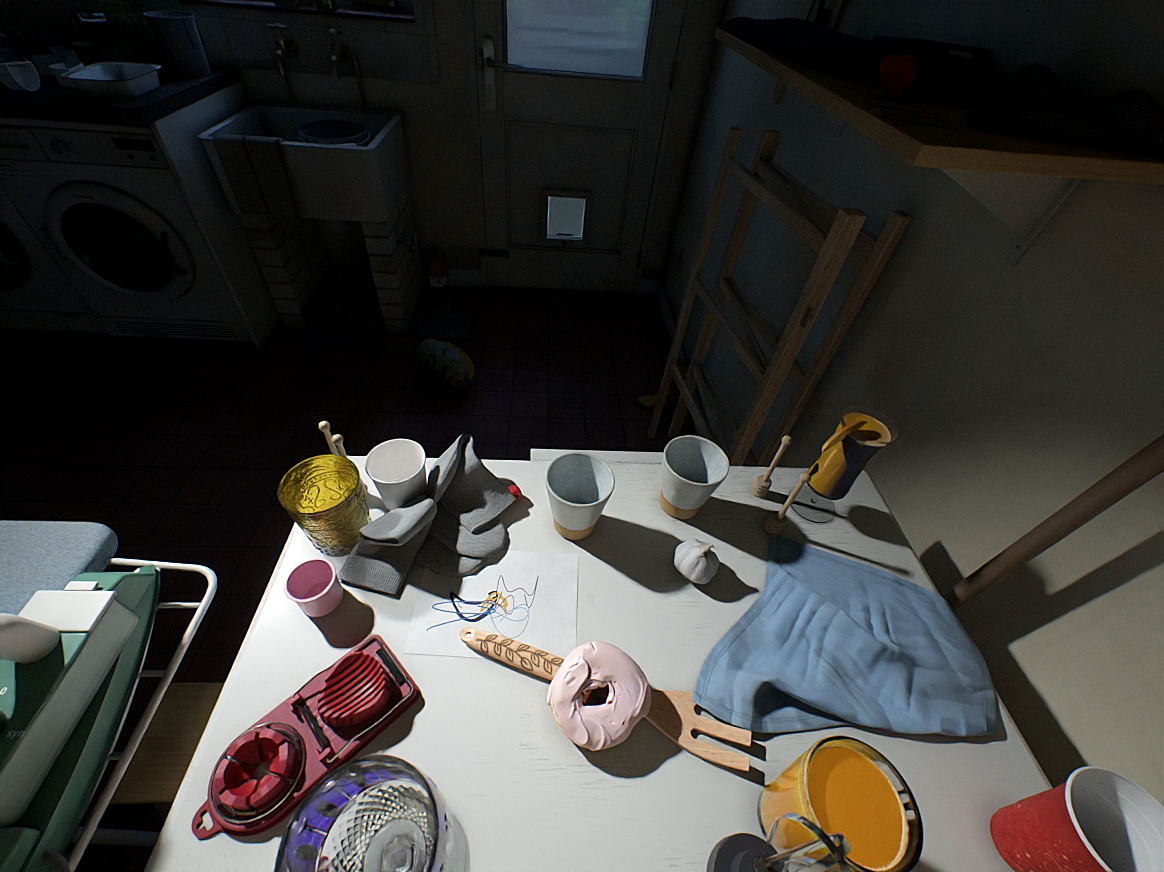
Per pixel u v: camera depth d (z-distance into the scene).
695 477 0.643
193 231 1.790
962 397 0.754
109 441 1.722
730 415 1.488
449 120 2.072
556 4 1.827
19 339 2.069
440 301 2.510
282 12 1.803
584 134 2.137
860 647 0.516
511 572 0.566
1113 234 0.560
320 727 0.437
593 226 2.431
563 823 0.410
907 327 0.871
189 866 0.375
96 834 0.853
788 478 0.700
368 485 0.638
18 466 1.621
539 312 2.505
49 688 0.376
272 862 0.380
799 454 1.214
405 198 2.183
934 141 0.474
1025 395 0.656
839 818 0.336
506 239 2.453
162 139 1.557
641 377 2.192
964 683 0.513
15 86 1.472
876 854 0.324
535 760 0.440
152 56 1.718
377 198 1.820
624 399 2.078
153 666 1.232
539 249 2.499
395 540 0.525
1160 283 0.516
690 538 0.617
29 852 0.344
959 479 0.754
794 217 0.962
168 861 0.376
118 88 1.495
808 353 1.188
